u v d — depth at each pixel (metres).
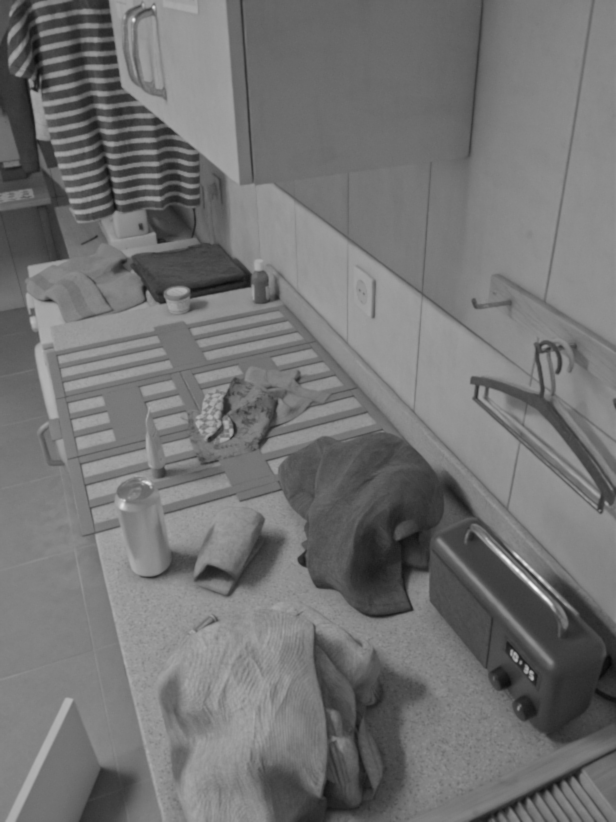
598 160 0.758
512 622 0.810
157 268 2.046
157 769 0.823
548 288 0.890
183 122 1.077
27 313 3.948
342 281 1.517
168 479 1.272
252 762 0.725
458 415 1.185
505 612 0.821
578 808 0.759
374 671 0.868
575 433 0.847
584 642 0.774
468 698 0.894
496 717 0.870
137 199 2.075
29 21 1.758
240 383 1.453
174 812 0.780
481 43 0.892
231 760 0.738
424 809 0.777
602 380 0.814
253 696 0.767
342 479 1.101
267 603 1.033
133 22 1.074
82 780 1.630
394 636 0.978
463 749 0.836
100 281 2.096
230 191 2.181
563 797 0.767
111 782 1.703
